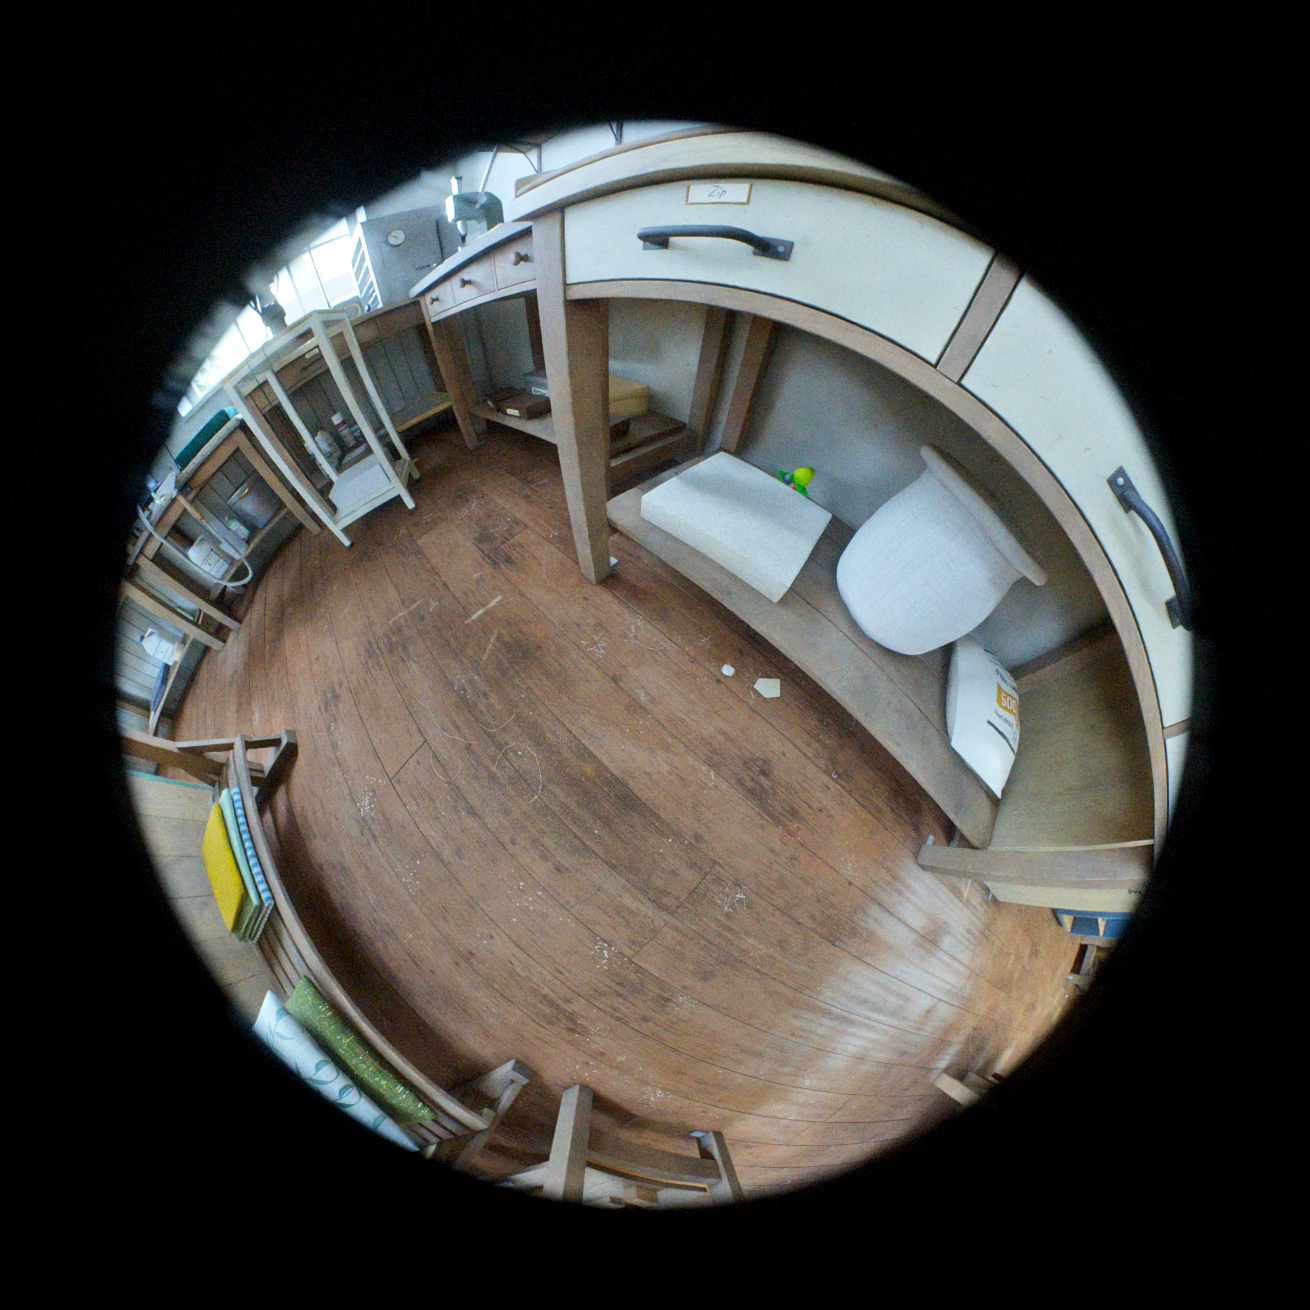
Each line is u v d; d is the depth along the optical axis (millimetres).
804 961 419
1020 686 484
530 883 469
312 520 744
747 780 596
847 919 461
